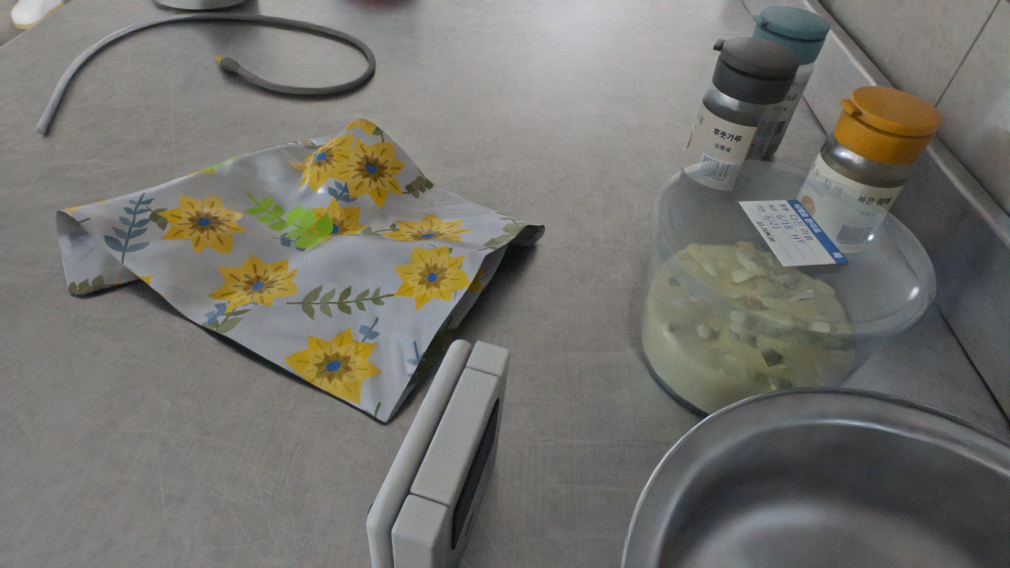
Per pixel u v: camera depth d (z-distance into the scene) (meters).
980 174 0.371
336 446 0.273
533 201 0.417
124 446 0.265
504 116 0.496
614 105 0.525
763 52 0.379
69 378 0.287
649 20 0.674
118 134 0.434
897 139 0.330
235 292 0.331
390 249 0.336
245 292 0.331
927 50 0.429
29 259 0.340
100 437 0.267
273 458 0.267
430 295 0.319
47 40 0.526
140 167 0.408
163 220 0.346
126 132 0.436
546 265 0.371
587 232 0.397
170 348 0.304
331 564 0.237
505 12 0.656
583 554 0.248
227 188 0.383
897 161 0.339
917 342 0.350
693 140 0.419
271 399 0.288
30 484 0.250
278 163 0.393
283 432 0.276
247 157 0.395
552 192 0.426
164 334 0.310
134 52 0.523
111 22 0.561
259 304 0.319
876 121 0.331
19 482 0.250
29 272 0.333
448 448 0.193
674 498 0.190
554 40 0.614
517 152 0.459
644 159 0.467
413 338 0.302
